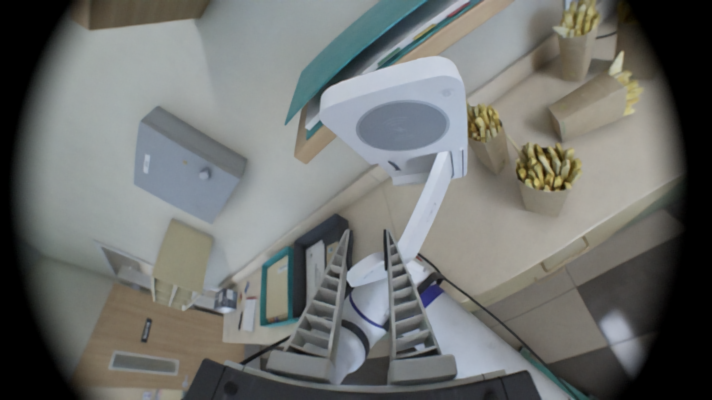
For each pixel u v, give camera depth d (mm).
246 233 929
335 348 89
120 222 767
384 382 1120
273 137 588
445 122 145
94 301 1216
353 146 188
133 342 1219
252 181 702
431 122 147
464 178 522
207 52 362
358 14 360
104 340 1034
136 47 291
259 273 1144
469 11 158
